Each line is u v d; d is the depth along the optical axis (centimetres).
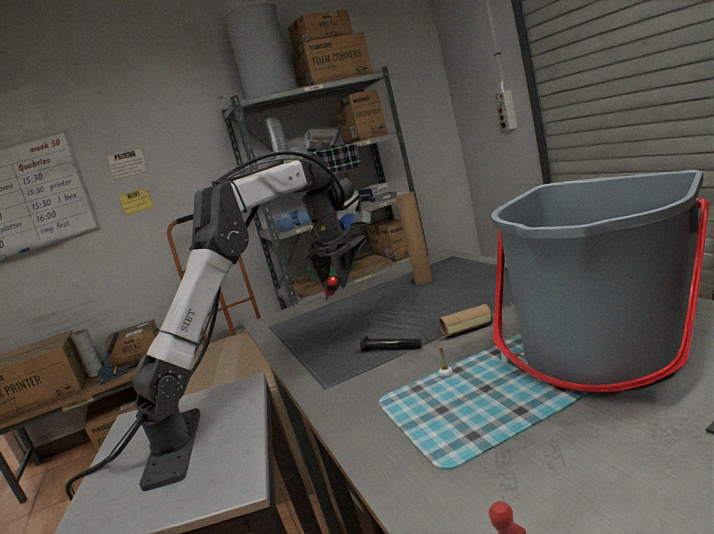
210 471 63.8
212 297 75.6
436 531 48.9
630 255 56.1
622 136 212.8
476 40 286.8
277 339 118.2
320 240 98.0
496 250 342.1
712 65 163.8
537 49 240.6
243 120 232.8
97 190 246.2
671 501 43.4
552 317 64.7
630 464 50.1
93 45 234.2
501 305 77.5
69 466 237.3
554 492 49.6
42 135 229.6
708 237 190.0
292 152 83.5
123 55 241.3
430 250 341.1
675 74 179.0
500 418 64.8
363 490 58.2
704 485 43.8
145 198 257.3
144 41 244.6
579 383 65.5
